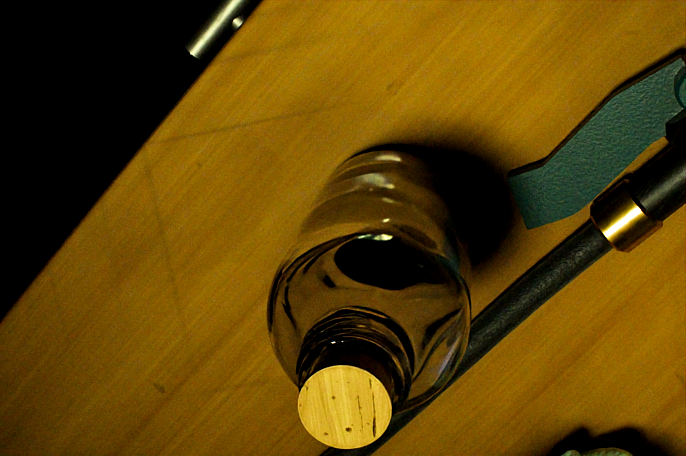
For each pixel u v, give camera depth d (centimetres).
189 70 113.9
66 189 101.8
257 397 28.8
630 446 27.9
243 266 27.8
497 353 27.6
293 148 26.7
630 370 27.3
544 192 25.5
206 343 28.5
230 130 26.7
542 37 25.1
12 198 120.8
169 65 114.0
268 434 29.1
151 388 29.1
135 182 27.5
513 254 26.8
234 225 27.5
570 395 27.7
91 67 115.1
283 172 26.9
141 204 27.6
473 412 28.2
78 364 29.2
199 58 35.8
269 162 26.9
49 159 118.9
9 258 86.2
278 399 28.8
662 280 26.5
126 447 29.8
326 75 26.0
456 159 26.2
